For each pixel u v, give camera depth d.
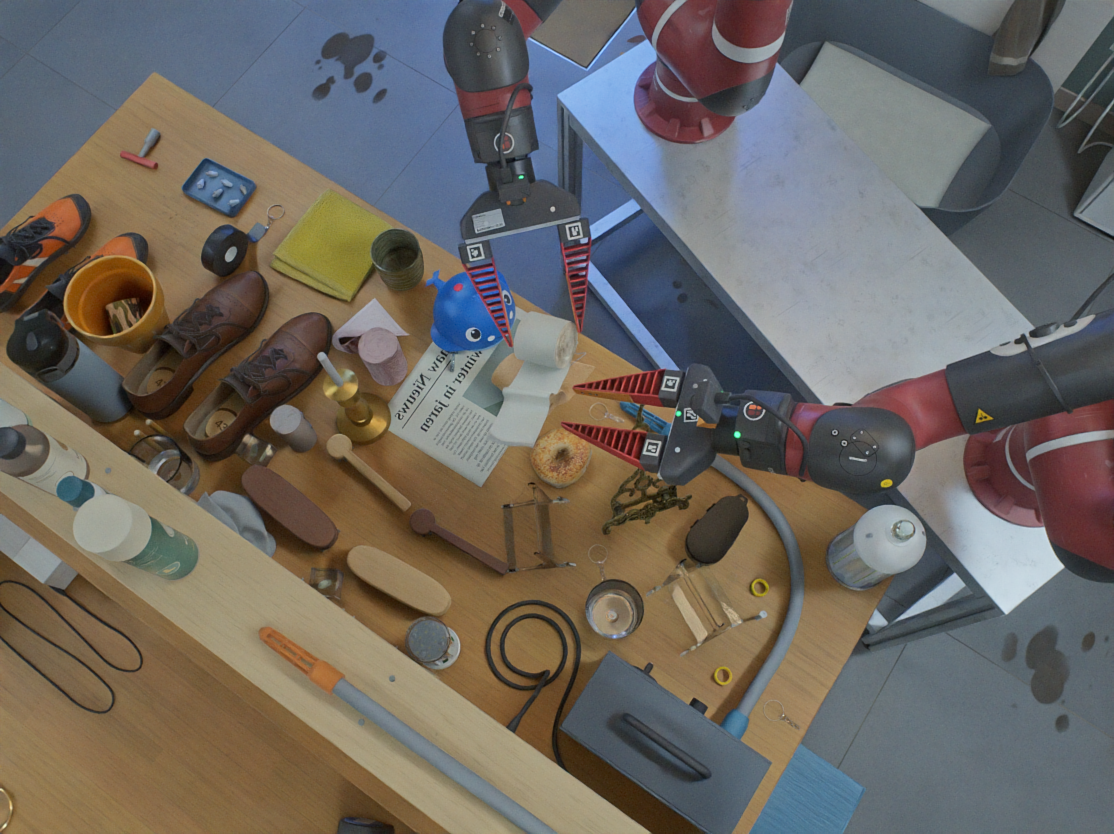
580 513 1.469
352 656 1.141
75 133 2.776
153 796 1.347
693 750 1.222
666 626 1.411
